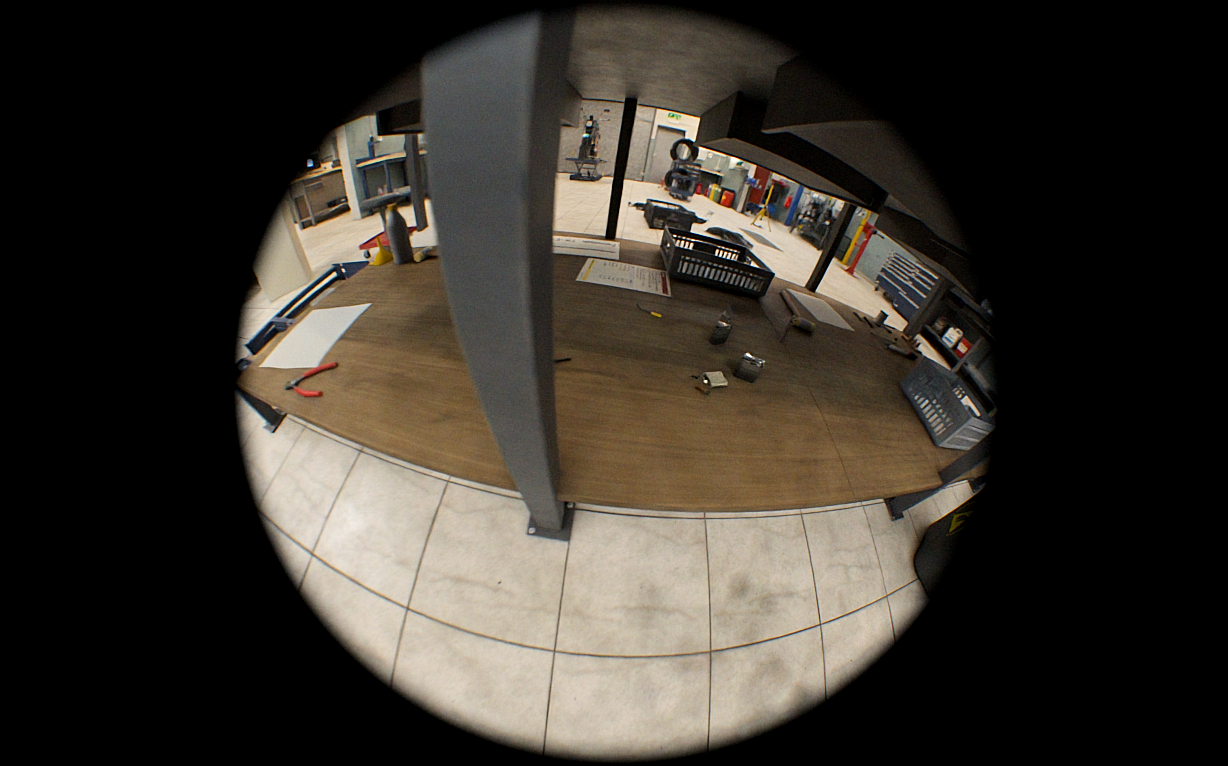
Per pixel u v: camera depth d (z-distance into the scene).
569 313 0.642
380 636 0.244
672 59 0.317
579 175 5.911
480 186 0.083
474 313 0.129
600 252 0.974
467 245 0.102
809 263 2.930
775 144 0.501
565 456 0.382
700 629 0.371
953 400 0.451
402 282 0.681
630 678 0.297
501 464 0.354
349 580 0.292
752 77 0.301
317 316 0.513
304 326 0.475
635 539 0.499
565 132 6.080
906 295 2.511
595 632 0.357
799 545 0.501
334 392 0.365
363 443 0.327
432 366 0.459
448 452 0.349
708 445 0.429
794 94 0.212
